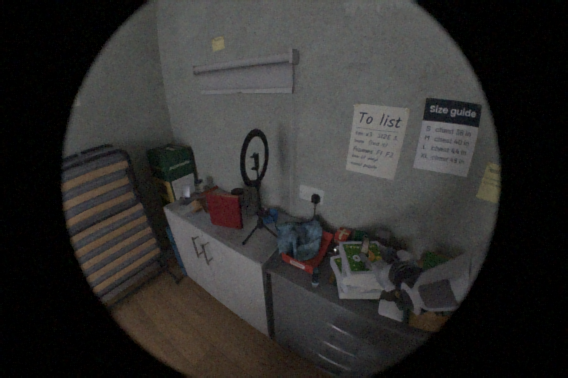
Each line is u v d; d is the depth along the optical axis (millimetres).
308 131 934
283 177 1126
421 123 666
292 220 1148
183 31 1146
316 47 770
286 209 1207
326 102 836
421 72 606
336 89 793
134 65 1242
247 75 986
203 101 1273
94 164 950
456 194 673
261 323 1114
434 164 686
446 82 573
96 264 1019
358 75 726
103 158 989
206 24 1028
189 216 1189
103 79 1091
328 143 900
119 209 1117
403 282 345
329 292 726
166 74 1405
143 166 1486
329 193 994
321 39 747
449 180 673
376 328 624
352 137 828
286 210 1210
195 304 1424
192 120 1415
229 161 1345
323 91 825
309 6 717
